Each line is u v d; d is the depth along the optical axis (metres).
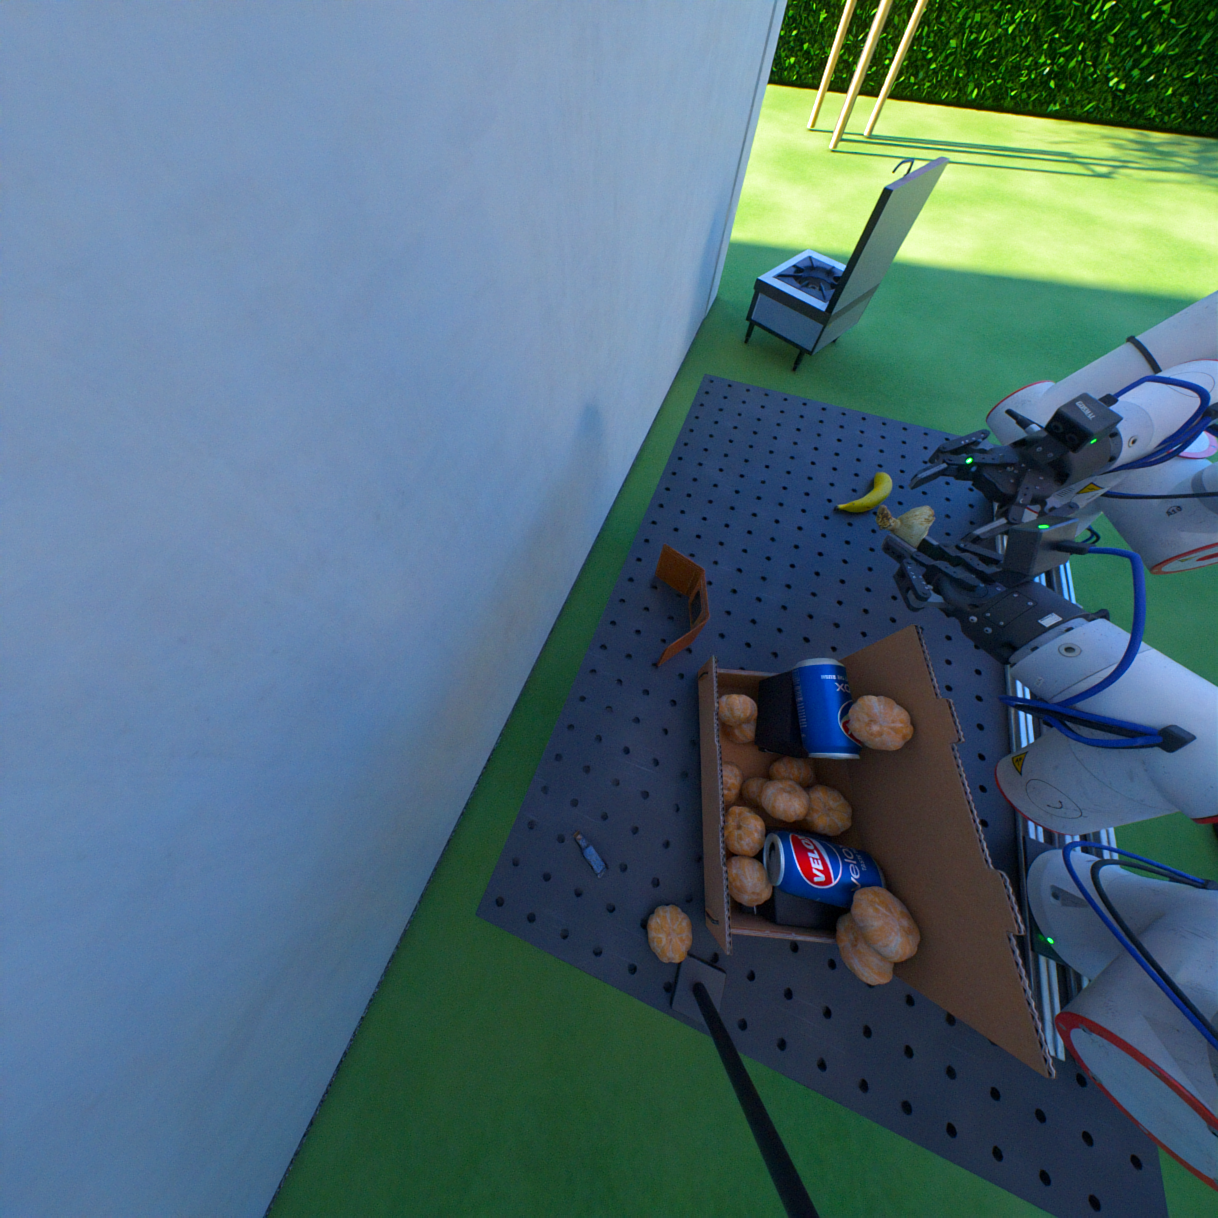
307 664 0.456
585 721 0.635
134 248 0.232
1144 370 0.472
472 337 0.529
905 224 1.704
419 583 0.606
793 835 0.463
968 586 0.384
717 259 2.105
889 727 0.404
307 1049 0.784
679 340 1.903
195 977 0.459
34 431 0.220
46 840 0.287
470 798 1.219
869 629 0.709
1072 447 0.387
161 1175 0.518
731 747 0.612
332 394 0.374
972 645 0.696
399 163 0.359
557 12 0.475
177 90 0.227
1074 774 0.328
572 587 1.550
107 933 0.349
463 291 0.486
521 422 0.732
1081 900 0.473
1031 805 0.371
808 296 1.895
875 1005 0.486
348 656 0.515
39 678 0.255
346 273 0.349
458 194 0.431
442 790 0.993
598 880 0.541
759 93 1.643
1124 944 0.339
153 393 0.260
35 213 0.198
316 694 0.485
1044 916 0.493
